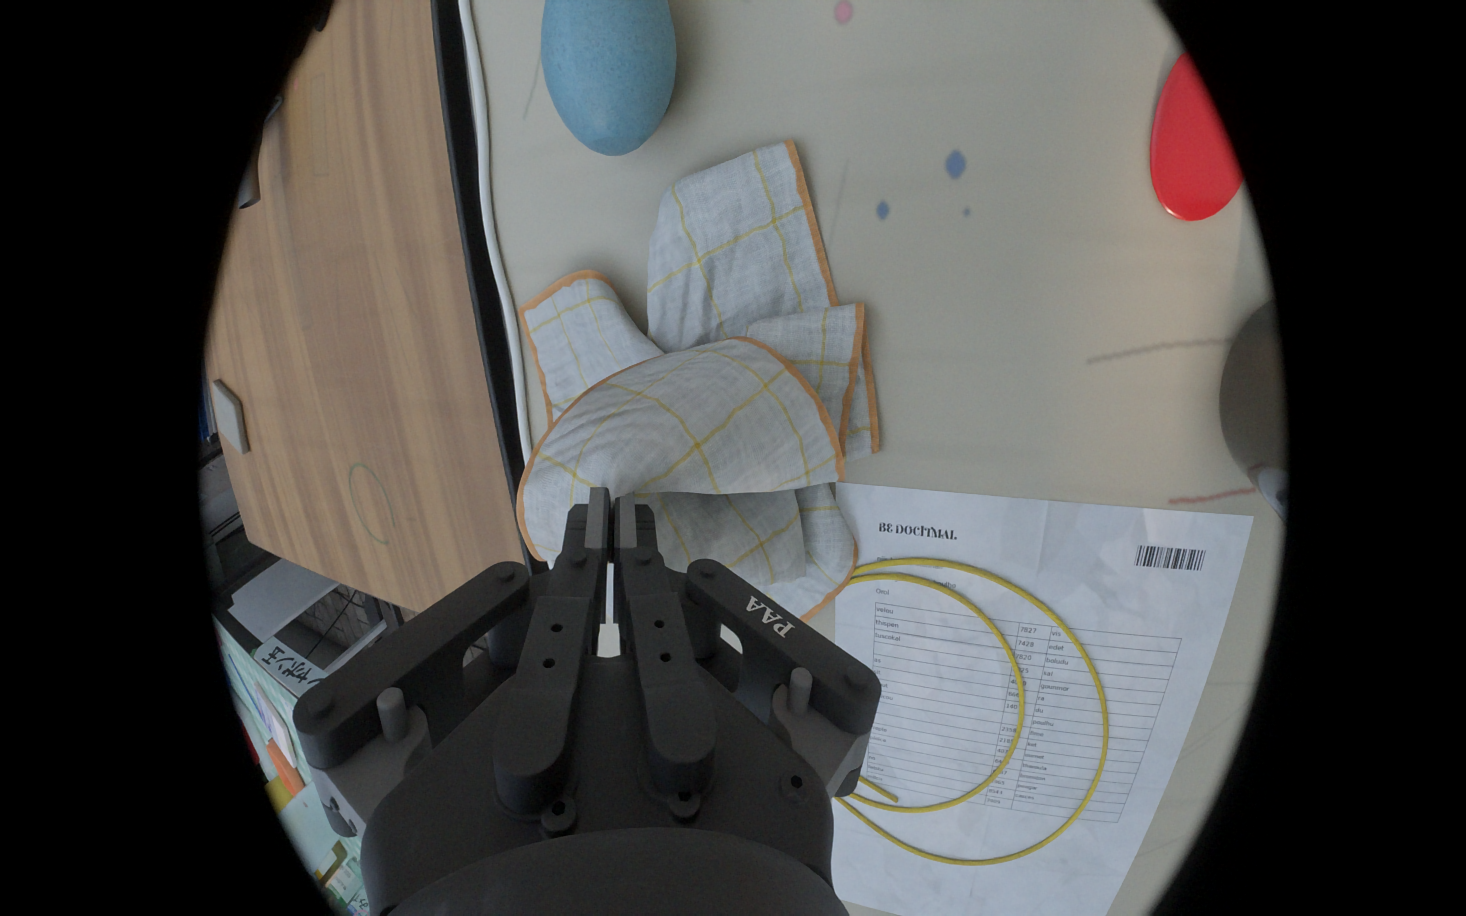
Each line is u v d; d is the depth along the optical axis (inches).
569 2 6.66
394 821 2.66
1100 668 9.33
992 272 7.97
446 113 10.55
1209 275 6.75
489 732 3.34
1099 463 8.25
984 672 10.25
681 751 3.11
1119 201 6.98
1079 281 7.54
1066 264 7.53
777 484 8.27
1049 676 9.77
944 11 7.02
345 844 35.65
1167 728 9.16
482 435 13.17
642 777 3.24
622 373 8.79
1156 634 8.72
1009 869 11.73
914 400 9.06
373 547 17.13
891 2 7.23
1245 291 6.55
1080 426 8.19
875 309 8.80
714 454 7.27
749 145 8.65
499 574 4.66
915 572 10.09
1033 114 7.05
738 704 3.98
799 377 8.21
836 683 4.23
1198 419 7.43
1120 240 7.14
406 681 3.57
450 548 15.29
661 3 7.23
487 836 2.74
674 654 3.96
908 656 10.76
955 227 7.96
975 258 8.00
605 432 7.24
